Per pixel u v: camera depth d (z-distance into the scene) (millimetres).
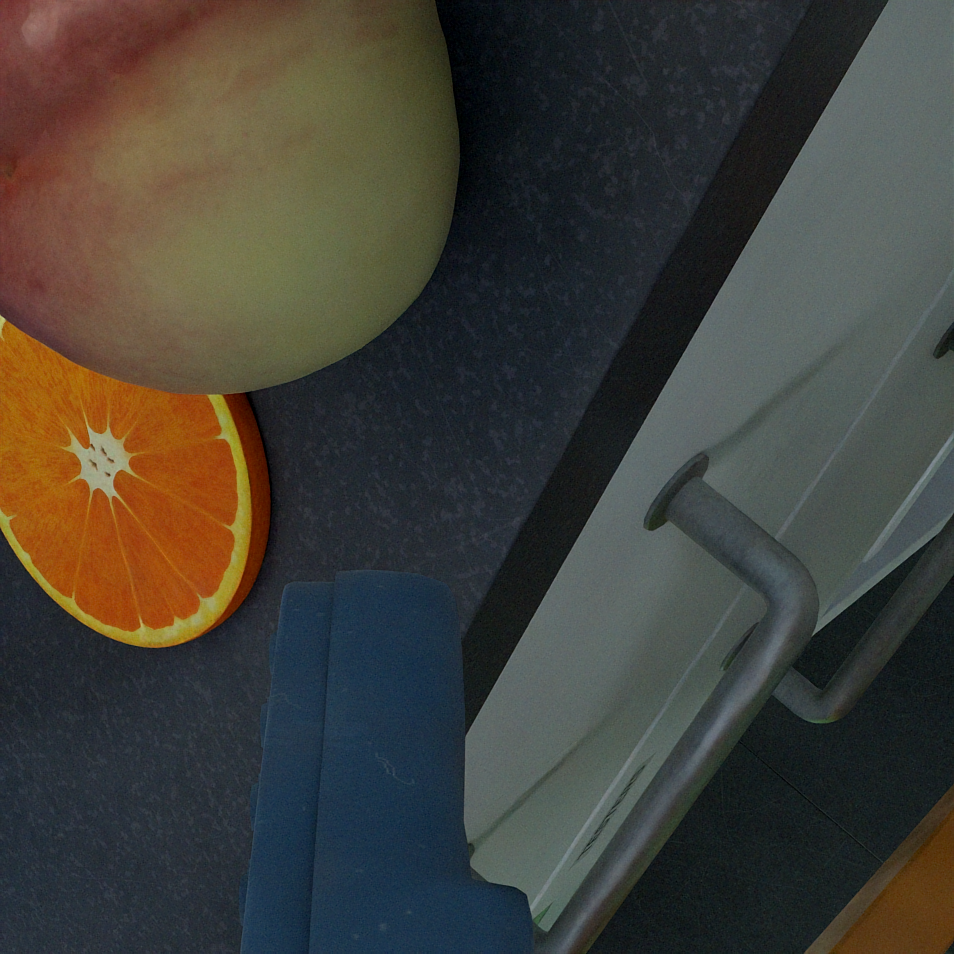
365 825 92
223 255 225
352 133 224
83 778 390
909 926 584
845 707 562
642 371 288
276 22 213
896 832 1396
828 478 496
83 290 228
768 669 371
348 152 225
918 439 574
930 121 324
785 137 262
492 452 293
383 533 313
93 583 350
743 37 238
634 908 1575
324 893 87
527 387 283
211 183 218
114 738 378
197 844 379
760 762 1434
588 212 263
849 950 560
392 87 227
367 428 304
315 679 104
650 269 263
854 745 1380
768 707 1406
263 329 236
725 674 380
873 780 1385
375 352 296
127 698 370
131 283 226
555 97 257
